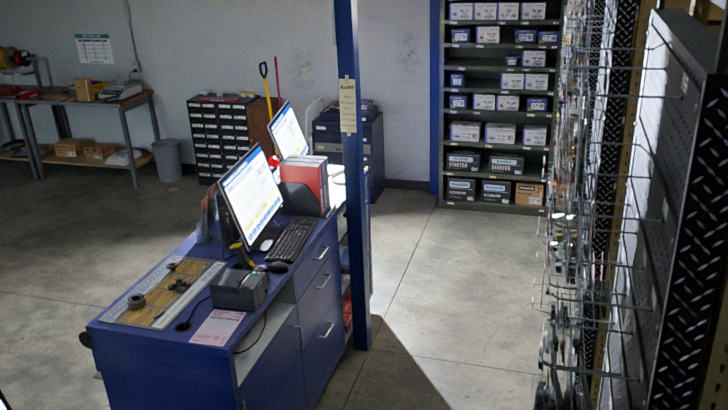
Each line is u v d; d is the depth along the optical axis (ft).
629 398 4.067
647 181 4.080
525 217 17.752
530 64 16.297
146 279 8.997
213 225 10.549
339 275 11.400
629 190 4.798
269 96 18.878
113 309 8.318
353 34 10.091
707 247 2.935
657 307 3.308
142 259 16.440
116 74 21.438
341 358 12.375
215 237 10.139
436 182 19.234
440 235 16.969
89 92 20.074
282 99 19.978
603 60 8.768
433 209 18.541
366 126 18.061
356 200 11.243
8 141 24.087
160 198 20.117
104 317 8.153
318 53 19.015
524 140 17.115
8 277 15.869
